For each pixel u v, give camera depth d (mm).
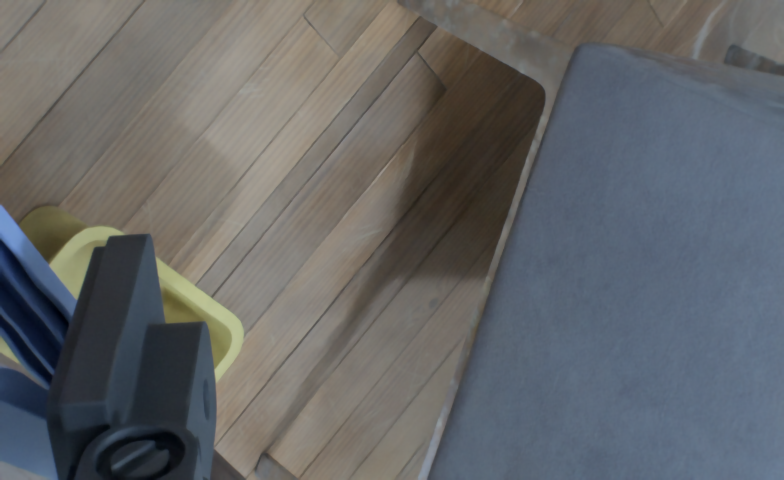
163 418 153
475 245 1864
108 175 1457
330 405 1818
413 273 1812
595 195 1337
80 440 145
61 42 1359
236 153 1549
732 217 1218
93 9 1366
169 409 155
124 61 1412
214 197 1556
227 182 1559
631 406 1295
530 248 1400
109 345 152
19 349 188
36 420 165
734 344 1213
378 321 1808
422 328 1868
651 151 1287
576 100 1361
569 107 1368
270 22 1504
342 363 1799
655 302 1277
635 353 1293
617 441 1307
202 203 1549
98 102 1413
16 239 180
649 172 1288
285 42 1528
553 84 1409
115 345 152
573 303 1353
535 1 1742
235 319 1482
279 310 1690
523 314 1404
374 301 1788
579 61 1363
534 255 1395
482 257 1883
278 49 1526
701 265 1240
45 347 190
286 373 1743
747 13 2022
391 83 1649
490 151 1805
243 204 1586
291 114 1575
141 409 155
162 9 1414
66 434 145
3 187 1386
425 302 1849
